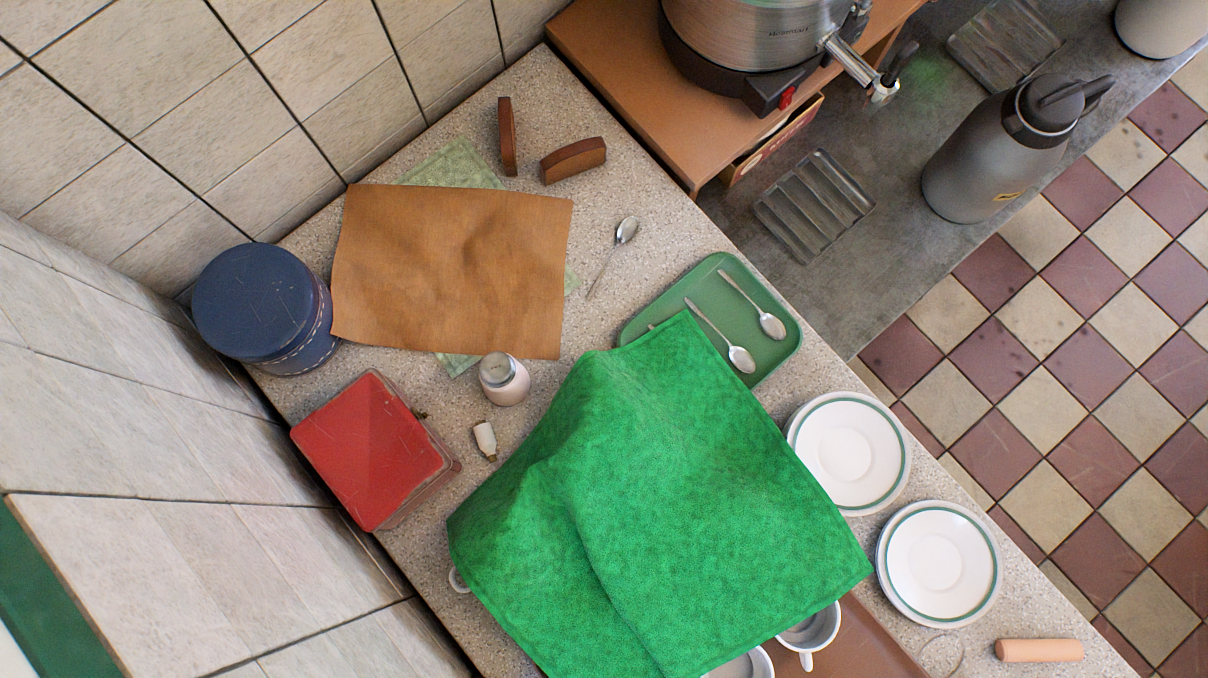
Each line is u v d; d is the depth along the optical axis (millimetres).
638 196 1040
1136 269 1954
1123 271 1955
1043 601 932
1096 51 1303
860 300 1216
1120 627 1780
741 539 877
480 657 922
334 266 985
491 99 1070
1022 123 1010
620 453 866
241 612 554
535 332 997
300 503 840
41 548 419
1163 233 1974
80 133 702
